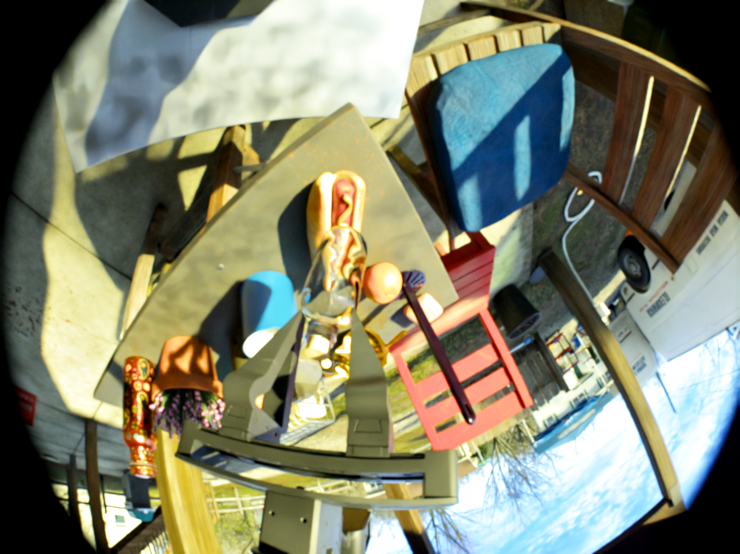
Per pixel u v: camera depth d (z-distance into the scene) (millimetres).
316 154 279
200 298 357
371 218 376
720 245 1082
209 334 419
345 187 273
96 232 636
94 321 866
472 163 479
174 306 344
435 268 519
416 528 1552
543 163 539
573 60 586
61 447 1686
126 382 338
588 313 1671
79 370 1003
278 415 157
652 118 420
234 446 112
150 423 330
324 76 269
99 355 1020
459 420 4077
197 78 207
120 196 619
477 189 533
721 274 1154
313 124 778
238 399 125
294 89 269
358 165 308
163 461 580
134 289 506
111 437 1849
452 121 400
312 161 284
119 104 172
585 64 548
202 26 165
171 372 341
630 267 2989
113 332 975
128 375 346
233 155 489
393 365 2501
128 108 183
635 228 488
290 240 351
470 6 540
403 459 105
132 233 732
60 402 1089
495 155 482
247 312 330
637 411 1180
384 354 575
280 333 167
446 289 593
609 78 492
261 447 112
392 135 904
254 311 326
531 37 337
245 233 315
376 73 286
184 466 623
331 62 259
